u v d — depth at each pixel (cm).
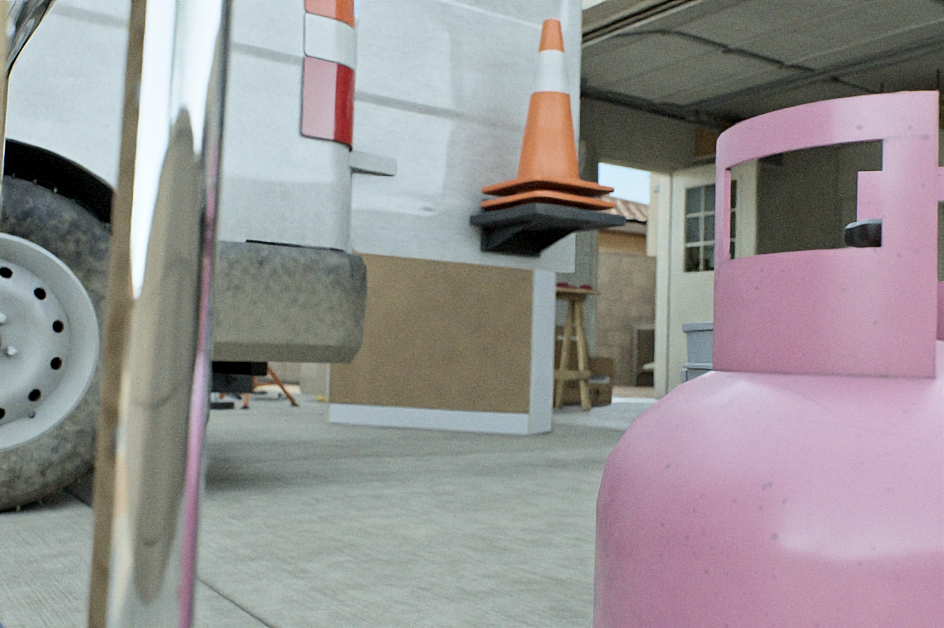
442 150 248.2
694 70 623.7
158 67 21.6
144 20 21.7
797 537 29.6
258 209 201.7
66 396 183.4
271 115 204.1
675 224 821.5
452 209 249.0
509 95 260.3
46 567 135.4
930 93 32.8
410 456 301.6
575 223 241.7
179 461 21.5
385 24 238.6
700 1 460.0
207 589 126.1
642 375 1272.0
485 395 407.6
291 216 206.0
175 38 21.7
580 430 437.8
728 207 39.2
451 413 413.4
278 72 205.4
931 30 539.8
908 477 29.0
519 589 131.5
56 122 179.6
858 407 31.5
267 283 200.3
